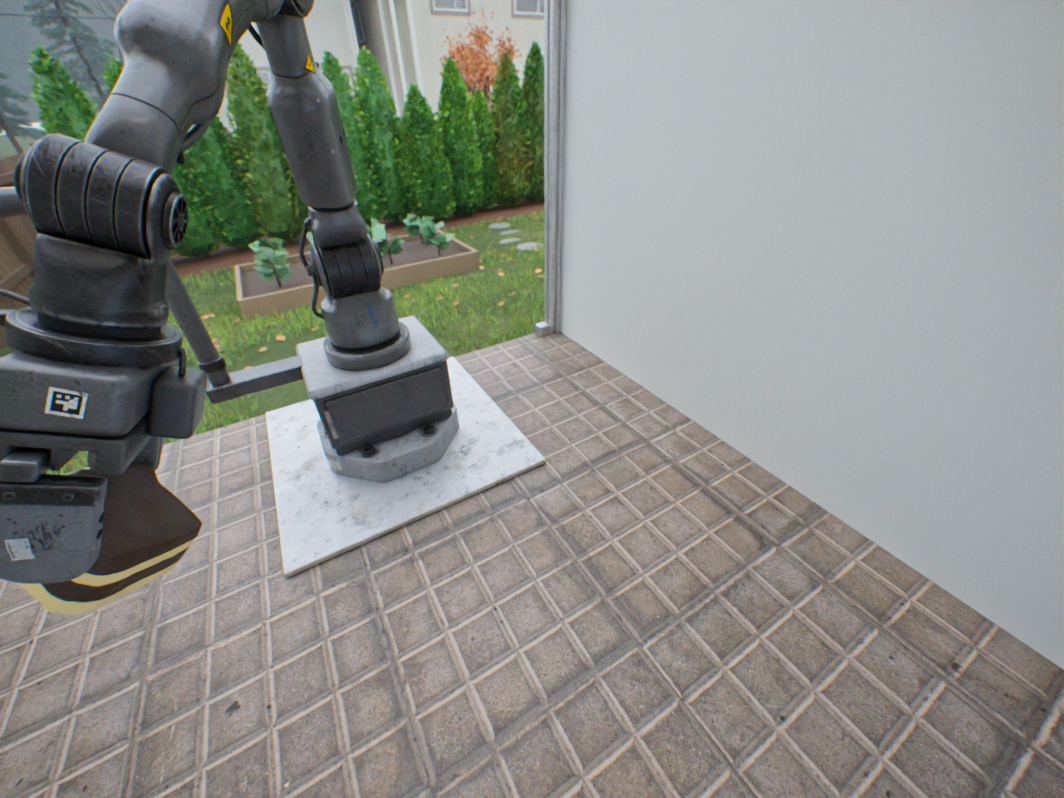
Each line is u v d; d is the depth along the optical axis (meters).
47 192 0.192
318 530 0.603
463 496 0.647
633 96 0.679
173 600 0.536
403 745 0.406
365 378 0.610
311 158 0.454
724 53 0.539
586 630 0.486
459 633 0.489
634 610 0.503
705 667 0.451
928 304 0.440
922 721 0.406
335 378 0.605
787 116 0.499
